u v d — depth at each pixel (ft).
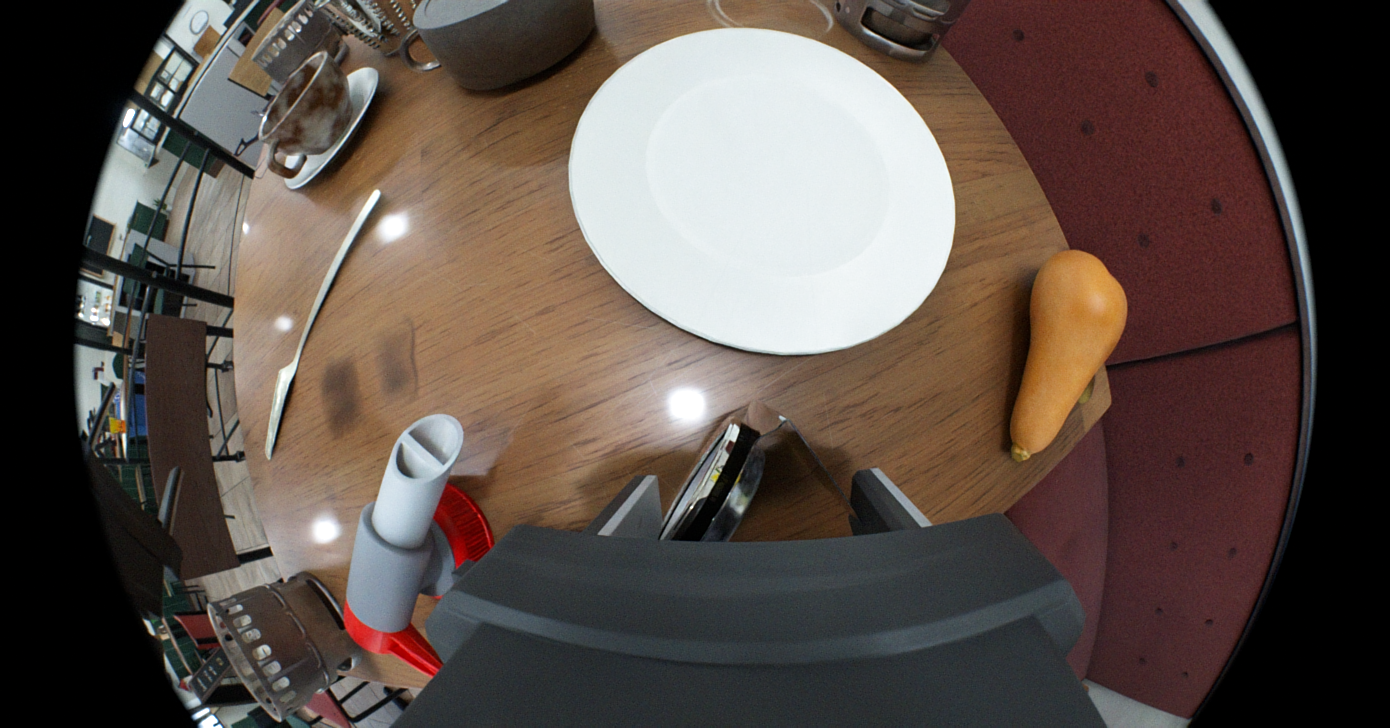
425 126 0.607
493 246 0.572
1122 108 0.718
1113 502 1.381
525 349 0.553
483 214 0.579
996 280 0.576
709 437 0.541
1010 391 0.552
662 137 0.574
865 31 0.605
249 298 0.561
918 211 0.546
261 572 2.536
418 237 0.575
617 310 0.561
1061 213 1.466
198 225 3.321
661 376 0.551
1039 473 0.533
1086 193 1.226
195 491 0.610
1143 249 0.955
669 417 0.544
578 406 0.545
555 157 0.592
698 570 0.165
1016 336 0.564
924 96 0.625
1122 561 1.201
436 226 0.577
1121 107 0.721
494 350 0.553
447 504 0.466
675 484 0.533
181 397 0.649
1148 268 0.954
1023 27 1.007
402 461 0.360
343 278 0.566
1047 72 1.061
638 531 0.328
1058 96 1.088
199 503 0.613
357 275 0.567
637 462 0.536
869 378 0.553
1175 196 0.620
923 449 0.540
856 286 0.532
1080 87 0.911
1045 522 1.434
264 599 0.288
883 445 0.541
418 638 0.346
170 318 0.575
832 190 0.566
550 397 0.546
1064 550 1.405
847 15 0.605
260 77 1.001
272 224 0.587
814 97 0.590
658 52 0.565
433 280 0.565
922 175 0.551
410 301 0.561
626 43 0.629
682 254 0.541
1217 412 0.529
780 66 0.588
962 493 0.531
